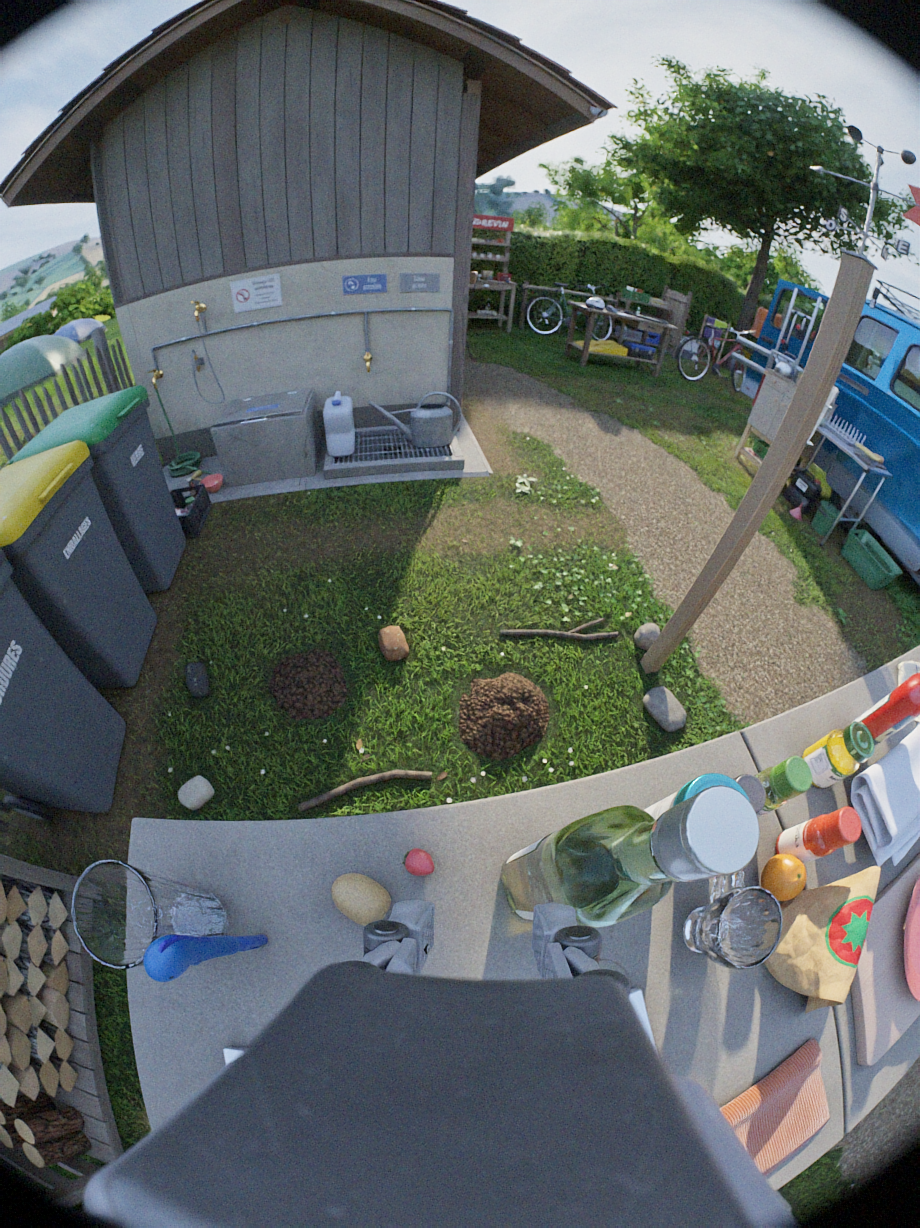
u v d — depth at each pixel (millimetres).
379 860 315
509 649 1509
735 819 101
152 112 649
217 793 1093
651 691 1375
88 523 999
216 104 764
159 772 1108
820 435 2264
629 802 352
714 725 1286
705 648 1545
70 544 911
